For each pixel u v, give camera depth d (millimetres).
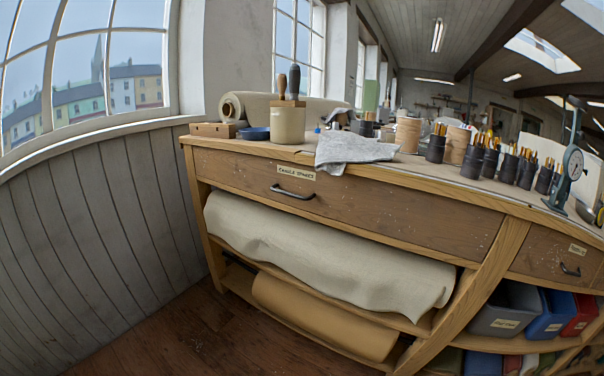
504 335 318
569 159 139
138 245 768
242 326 884
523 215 228
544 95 2557
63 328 389
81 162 498
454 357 506
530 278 234
